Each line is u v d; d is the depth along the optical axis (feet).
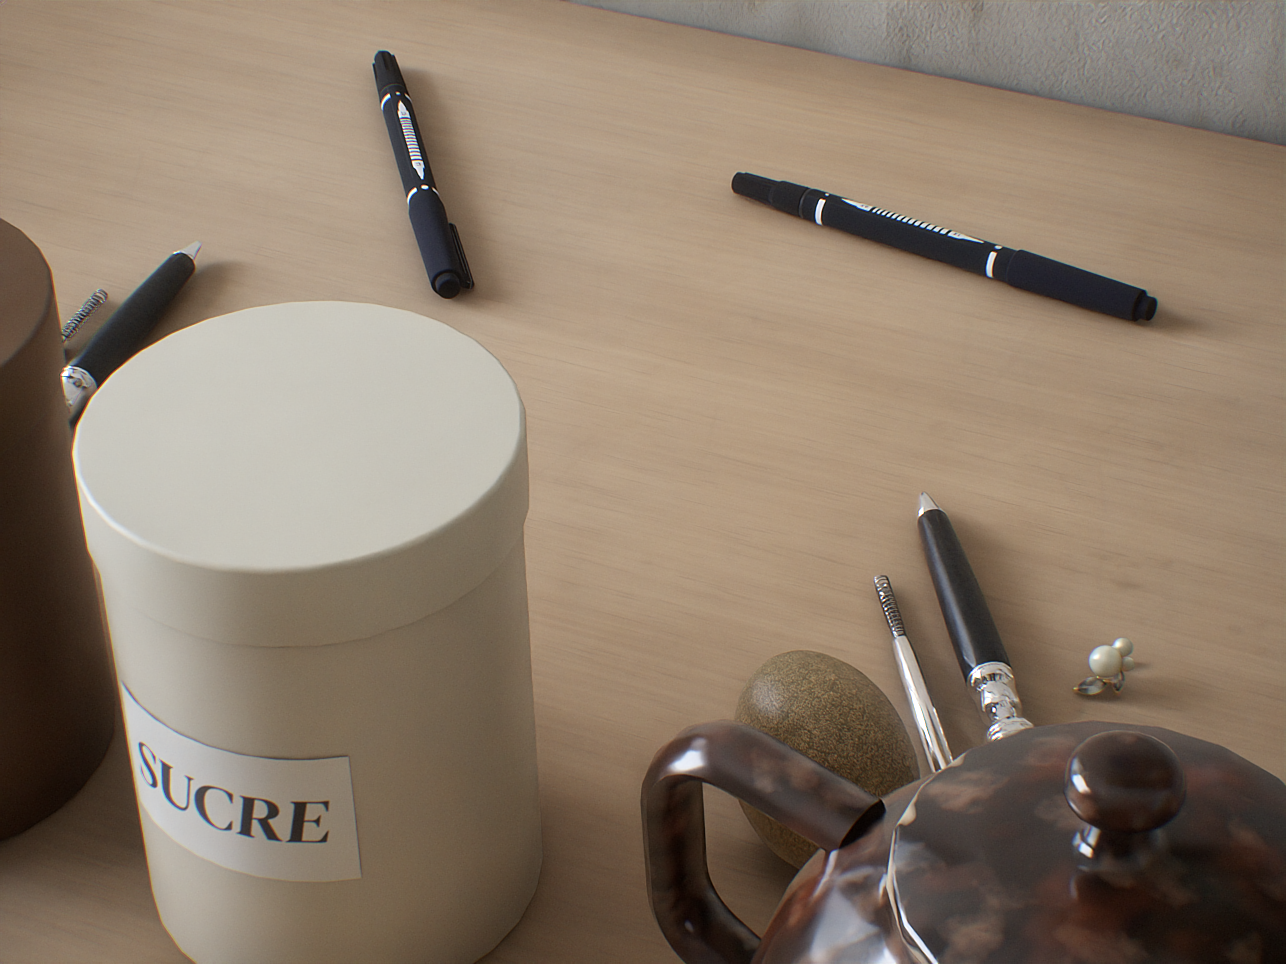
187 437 2.146
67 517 2.366
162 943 2.347
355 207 3.134
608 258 3.051
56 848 2.429
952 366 2.898
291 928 2.242
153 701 2.168
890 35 3.312
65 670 2.407
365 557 2.041
